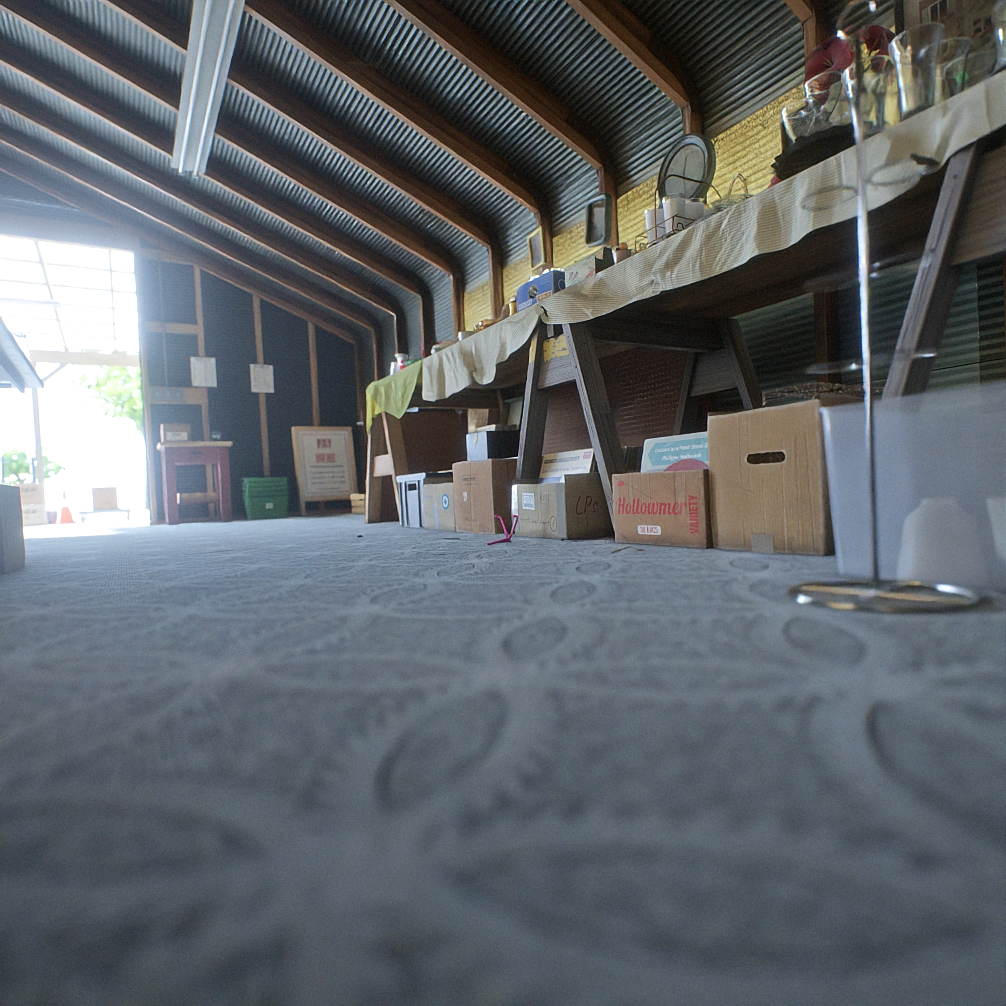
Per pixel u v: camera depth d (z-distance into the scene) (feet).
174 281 20.603
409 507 11.124
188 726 1.727
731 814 1.138
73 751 1.589
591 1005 0.736
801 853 1.011
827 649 2.169
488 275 15.408
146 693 2.051
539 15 9.380
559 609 3.104
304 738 1.599
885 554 4.524
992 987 0.733
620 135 10.960
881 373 7.642
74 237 18.966
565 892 0.943
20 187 18.552
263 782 1.361
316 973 0.807
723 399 9.642
